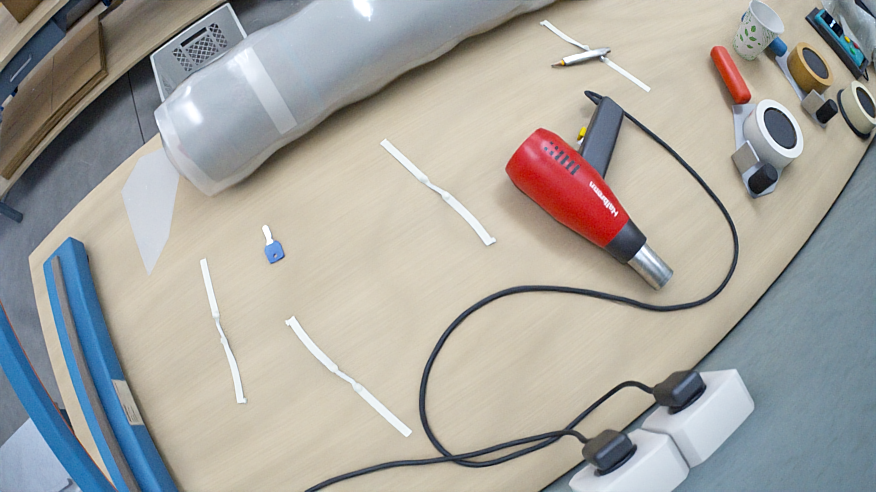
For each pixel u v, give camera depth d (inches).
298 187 24.04
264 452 20.39
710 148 24.30
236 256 23.11
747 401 12.30
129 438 18.55
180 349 21.80
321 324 22.09
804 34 27.65
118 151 66.03
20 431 21.75
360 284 22.58
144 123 67.25
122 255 23.31
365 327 22.02
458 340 21.77
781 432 9.55
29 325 57.70
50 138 58.27
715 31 27.02
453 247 22.97
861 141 24.71
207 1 63.73
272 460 20.28
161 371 21.47
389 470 20.16
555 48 26.22
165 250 23.31
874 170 19.71
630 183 23.72
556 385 21.08
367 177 24.08
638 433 14.43
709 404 12.37
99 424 18.39
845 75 26.60
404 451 20.41
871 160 21.85
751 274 22.18
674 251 22.66
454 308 22.18
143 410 20.85
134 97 69.15
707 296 21.79
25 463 21.03
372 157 24.39
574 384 21.06
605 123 22.89
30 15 38.56
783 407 10.62
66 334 20.04
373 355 21.66
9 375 12.99
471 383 21.22
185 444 20.40
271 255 22.93
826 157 24.23
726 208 23.26
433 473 20.10
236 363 21.60
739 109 24.98
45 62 66.35
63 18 44.43
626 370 21.13
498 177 23.92
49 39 42.27
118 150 66.09
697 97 25.29
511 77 25.62
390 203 23.66
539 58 26.00
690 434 12.15
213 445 20.43
